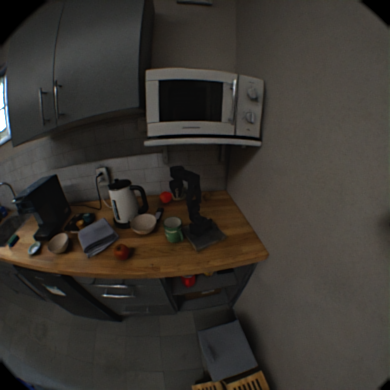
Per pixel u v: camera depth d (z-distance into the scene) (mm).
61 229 603
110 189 585
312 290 314
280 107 396
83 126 626
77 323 727
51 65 203
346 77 141
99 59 280
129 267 483
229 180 995
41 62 166
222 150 875
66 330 620
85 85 321
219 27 451
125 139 740
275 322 469
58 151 638
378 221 148
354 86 134
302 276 366
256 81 401
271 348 451
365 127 149
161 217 765
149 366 597
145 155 821
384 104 88
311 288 319
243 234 667
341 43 97
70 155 682
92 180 815
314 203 331
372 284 138
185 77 367
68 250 494
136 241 604
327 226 287
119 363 557
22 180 609
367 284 150
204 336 567
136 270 476
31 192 392
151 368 585
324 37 124
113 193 587
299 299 361
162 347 754
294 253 414
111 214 765
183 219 757
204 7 349
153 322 934
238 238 645
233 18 410
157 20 372
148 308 772
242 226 718
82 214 703
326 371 139
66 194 806
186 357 700
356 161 191
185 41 491
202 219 629
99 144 710
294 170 398
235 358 452
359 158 182
